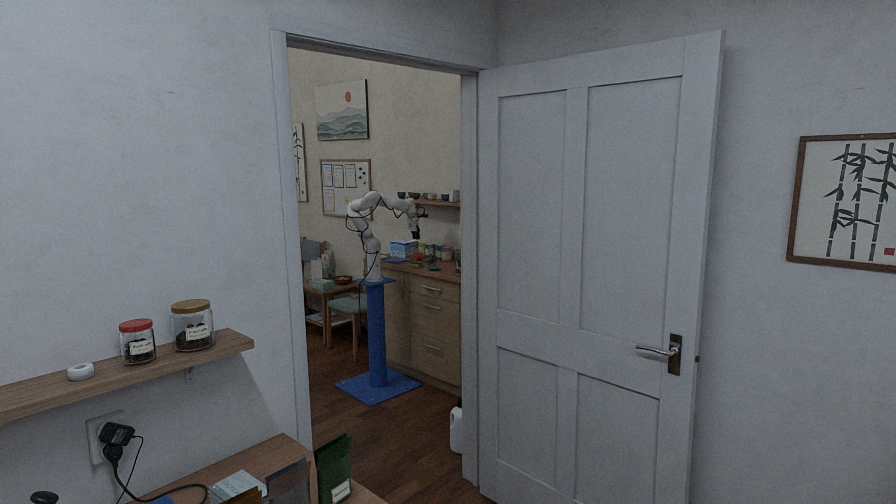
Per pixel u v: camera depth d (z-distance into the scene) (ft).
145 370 4.116
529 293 7.376
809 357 5.559
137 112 4.332
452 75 12.564
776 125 5.463
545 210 6.992
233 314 5.130
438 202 12.626
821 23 5.115
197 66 4.631
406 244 13.417
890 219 4.940
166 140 4.512
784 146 5.441
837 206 5.186
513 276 7.541
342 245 16.699
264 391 5.480
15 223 3.852
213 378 5.059
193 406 4.950
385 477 9.105
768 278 5.705
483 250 7.826
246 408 5.352
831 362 5.438
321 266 16.131
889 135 4.847
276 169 5.288
